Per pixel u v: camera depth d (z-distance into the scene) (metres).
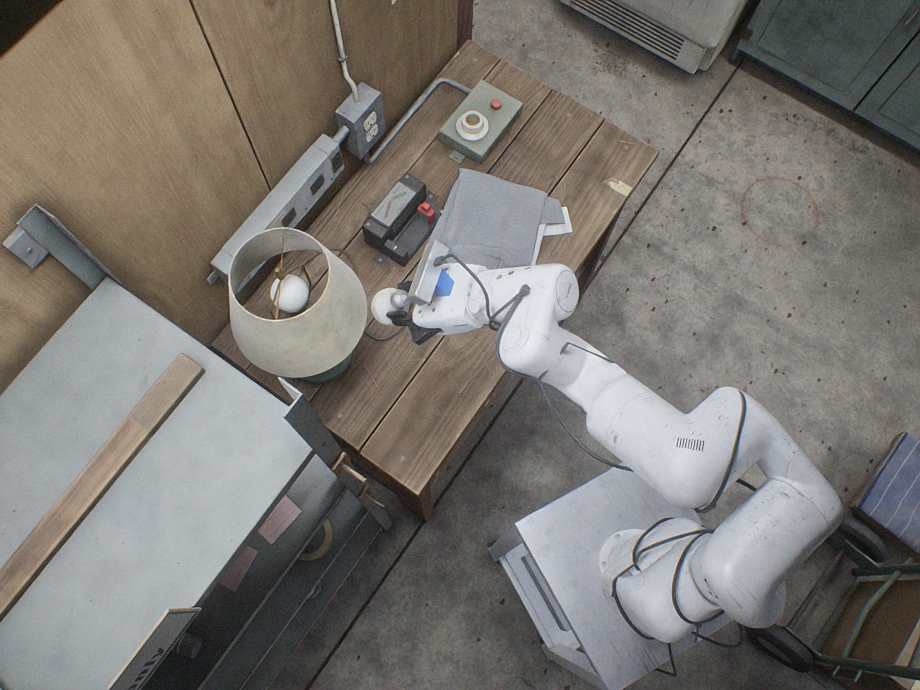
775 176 2.628
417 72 1.609
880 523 2.103
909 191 2.615
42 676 0.902
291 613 1.644
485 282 1.034
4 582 0.917
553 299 0.966
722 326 2.454
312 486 1.333
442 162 1.627
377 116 1.455
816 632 2.165
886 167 2.644
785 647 1.968
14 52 0.752
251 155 1.242
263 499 0.971
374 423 1.450
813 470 0.796
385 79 1.500
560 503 1.390
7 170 0.830
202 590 0.935
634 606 0.972
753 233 2.558
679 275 2.508
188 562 0.945
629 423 0.833
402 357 1.491
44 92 0.813
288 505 1.321
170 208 1.133
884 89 2.449
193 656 1.225
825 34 2.414
